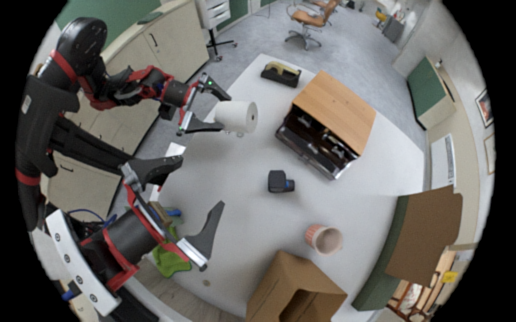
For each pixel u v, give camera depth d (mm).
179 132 272
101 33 92
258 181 422
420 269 121
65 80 65
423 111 1153
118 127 872
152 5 676
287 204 401
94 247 65
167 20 731
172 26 816
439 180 794
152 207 270
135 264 95
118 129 880
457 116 528
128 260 86
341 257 342
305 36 1668
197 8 919
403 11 1334
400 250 247
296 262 289
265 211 396
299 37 1697
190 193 410
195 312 227
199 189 414
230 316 269
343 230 370
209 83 321
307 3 2639
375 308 196
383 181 413
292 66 569
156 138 1281
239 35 1813
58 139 84
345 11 2780
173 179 422
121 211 1040
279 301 171
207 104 1388
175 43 973
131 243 96
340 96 385
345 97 385
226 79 1491
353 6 2966
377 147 454
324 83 399
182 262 320
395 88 1581
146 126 1187
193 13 886
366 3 2686
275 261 325
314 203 400
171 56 1030
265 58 585
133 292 169
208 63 1594
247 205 401
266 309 184
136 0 486
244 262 349
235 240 370
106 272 58
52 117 56
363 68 1653
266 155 446
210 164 437
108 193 933
